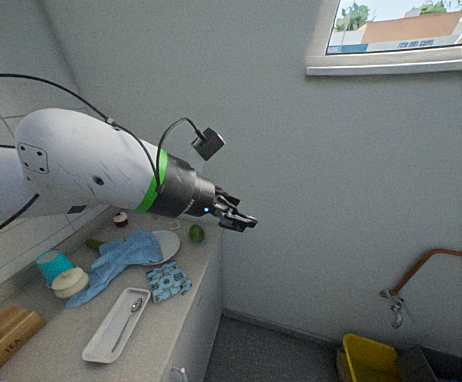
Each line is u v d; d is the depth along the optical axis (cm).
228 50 57.4
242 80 60.5
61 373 50.5
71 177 20.8
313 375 118.7
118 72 69.0
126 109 75.9
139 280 70.9
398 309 86.0
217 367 120.4
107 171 22.2
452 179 61.2
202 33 56.8
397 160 61.7
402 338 107.0
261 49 55.3
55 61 69.2
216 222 96.3
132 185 24.1
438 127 55.3
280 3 49.7
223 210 34.6
